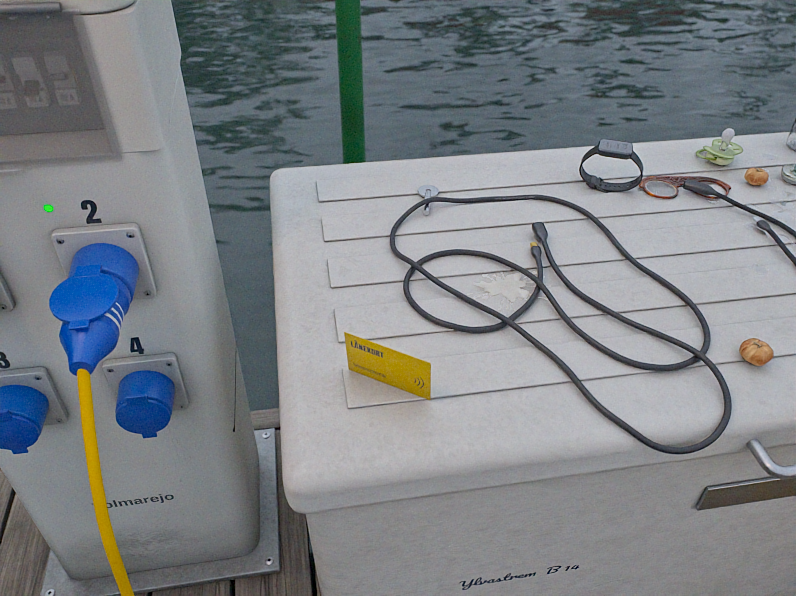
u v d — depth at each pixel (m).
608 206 0.875
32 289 0.696
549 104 3.369
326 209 0.864
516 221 0.846
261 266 2.380
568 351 0.679
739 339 0.696
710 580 0.886
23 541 1.119
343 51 2.030
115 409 0.765
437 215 0.853
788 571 0.911
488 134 3.127
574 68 3.703
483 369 0.659
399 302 0.729
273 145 3.016
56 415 0.804
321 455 0.585
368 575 0.715
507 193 0.899
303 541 1.128
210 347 0.809
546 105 3.360
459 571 0.744
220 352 0.861
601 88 3.519
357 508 0.623
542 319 0.714
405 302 0.730
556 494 0.667
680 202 0.885
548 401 0.634
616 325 0.713
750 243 0.820
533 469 0.608
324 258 0.789
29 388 0.766
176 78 0.729
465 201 0.874
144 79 0.581
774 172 0.951
